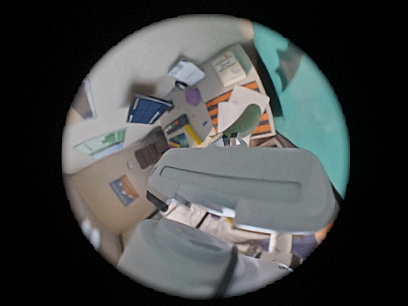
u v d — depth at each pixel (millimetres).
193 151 109
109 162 1476
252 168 63
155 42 152
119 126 711
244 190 56
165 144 1724
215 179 72
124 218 1470
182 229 63
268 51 154
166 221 53
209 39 211
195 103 564
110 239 812
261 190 51
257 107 266
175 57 286
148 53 193
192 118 642
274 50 120
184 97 590
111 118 493
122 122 681
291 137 314
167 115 771
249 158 71
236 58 299
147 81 381
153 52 200
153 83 429
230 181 66
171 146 881
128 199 1710
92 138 493
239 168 68
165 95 659
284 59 110
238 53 276
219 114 521
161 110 539
